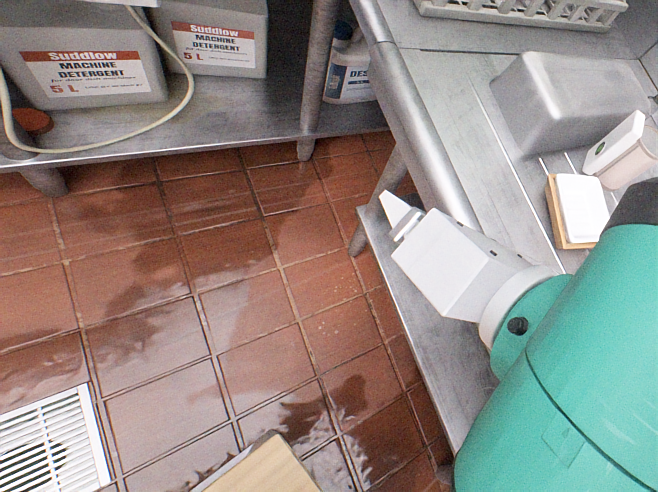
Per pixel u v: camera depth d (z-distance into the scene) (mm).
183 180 950
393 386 1022
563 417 120
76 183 836
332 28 769
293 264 1011
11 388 675
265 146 1095
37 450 663
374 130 1153
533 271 275
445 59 592
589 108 610
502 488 116
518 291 257
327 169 1170
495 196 531
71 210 814
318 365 947
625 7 911
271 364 895
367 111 1155
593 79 658
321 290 1021
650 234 143
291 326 949
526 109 578
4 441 648
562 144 649
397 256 260
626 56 993
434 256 251
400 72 510
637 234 147
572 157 672
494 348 237
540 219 562
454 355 879
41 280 748
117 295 799
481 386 884
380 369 1021
